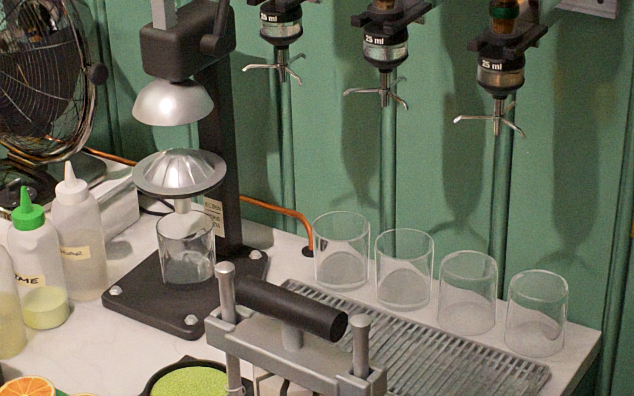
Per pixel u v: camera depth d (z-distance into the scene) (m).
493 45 1.177
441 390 1.429
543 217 1.502
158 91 1.465
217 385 1.427
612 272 1.488
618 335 1.532
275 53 1.633
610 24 1.328
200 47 1.462
